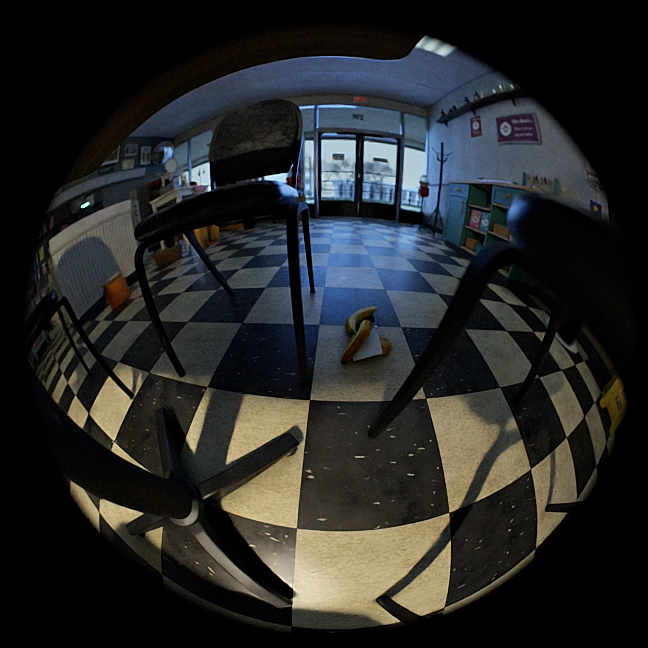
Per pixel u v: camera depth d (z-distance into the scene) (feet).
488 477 0.771
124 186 4.701
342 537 0.640
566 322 0.199
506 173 3.218
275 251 4.840
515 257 0.369
